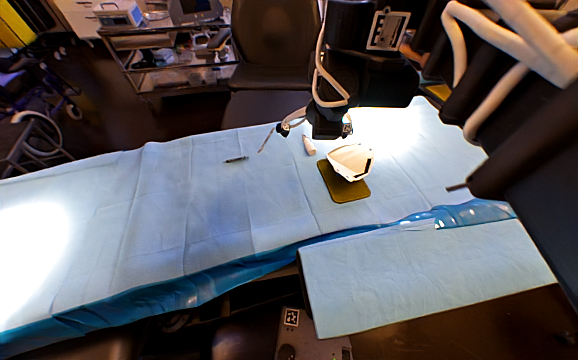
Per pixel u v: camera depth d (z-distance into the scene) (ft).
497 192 0.281
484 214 1.619
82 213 1.961
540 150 0.224
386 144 2.442
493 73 0.321
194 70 7.543
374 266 1.386
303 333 2.831
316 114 0.959
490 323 3.378
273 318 3.365
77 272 1.614
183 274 1.556
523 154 0.236
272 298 3.043
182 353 2.815
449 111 0.386
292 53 5.761
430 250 1.444
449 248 1.458
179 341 3.157
